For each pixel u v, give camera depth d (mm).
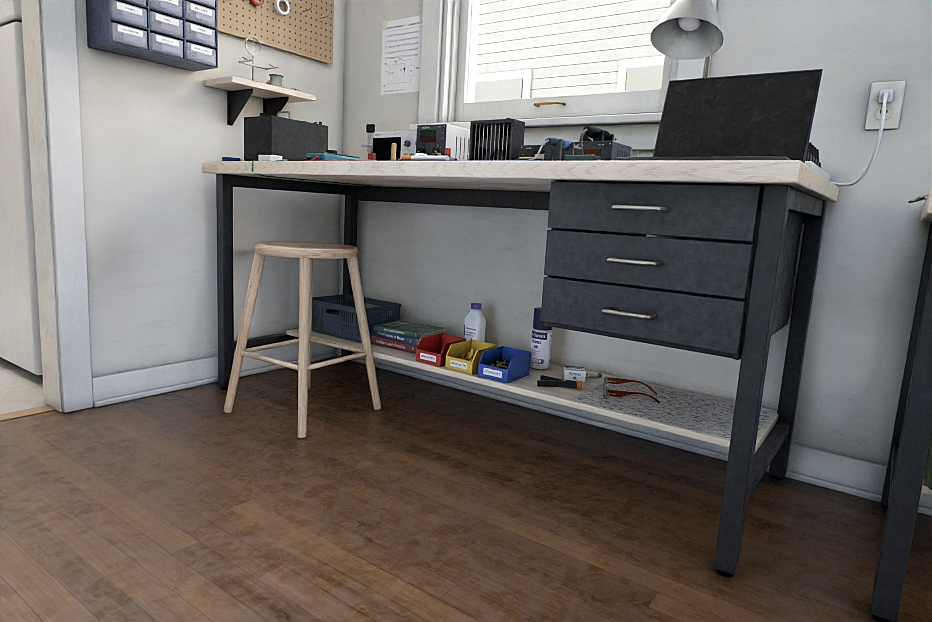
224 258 2096
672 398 1732
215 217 2199
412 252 2453
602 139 1701
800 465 1678
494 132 1923
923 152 1466
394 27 2392
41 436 1685
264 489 1451
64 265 1809
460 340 2004
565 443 1854
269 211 2380
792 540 1353
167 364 2124
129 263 1977
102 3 1715
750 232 1096
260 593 1067
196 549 1189
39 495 1362
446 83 2289
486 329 2275
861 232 1555
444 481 1548
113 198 1910
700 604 1107
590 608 1078
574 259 1306
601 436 1931
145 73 1935
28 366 2119
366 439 1796
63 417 1833
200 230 2159
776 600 1131
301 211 2505
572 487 1555
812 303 1636
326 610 1033
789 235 1430
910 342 1461
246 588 1079
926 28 1440
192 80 2061
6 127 2025
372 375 2033
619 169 1196
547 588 1128
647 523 1392
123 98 1893
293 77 2383
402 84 2397
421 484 1524
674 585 1160
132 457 1584
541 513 1410
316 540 1245
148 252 2022
